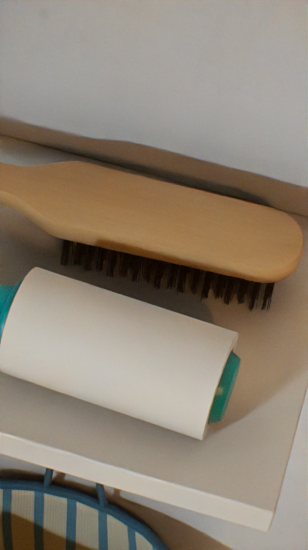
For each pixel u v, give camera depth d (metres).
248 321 0.649
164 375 0.568
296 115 0.652
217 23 0.623
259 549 0.973
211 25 0.625
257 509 0.579
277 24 0.613
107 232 0.633
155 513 0.975
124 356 0.570
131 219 0.639
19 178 0.650
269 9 0.608
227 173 0.695
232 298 0.658
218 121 0.669
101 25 0.643
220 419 0.585
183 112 0.671
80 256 0.666
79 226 0.634
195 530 0.978
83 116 0.693
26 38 0.663
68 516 0.993
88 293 0.586
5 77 0.688
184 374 0.567
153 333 0.574
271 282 0.650
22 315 0.578
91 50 0.657
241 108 0.658
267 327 0.648
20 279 0.652
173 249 0.631
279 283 0.668
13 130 0.716
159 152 0.697
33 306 0.578
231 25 0.621
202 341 0.573
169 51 0.644
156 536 0.943
